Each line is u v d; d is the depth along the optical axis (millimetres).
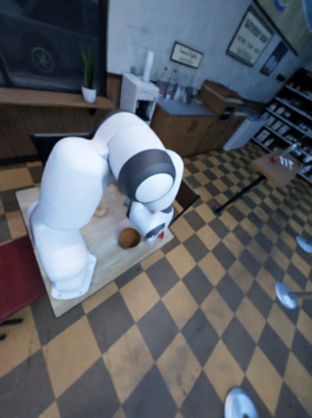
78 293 583
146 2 1241
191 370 1112
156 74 1778
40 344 954
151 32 1423
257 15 1913
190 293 1440
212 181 2761
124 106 1703
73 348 989
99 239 741
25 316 1005
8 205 1385
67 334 1018
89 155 210
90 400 888
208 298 1467
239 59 2336
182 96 2141
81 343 1014
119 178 212
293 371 1326
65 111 1535
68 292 557
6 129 1375
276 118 4629
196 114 1973
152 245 813
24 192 760
